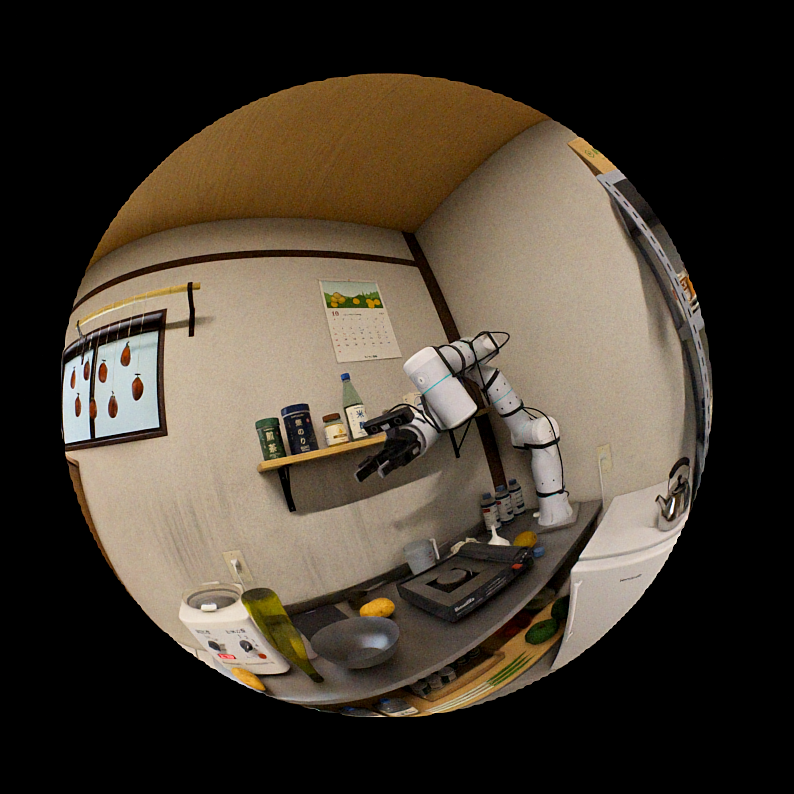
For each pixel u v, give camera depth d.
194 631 0.258
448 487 1.175
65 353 0.382
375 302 1.290
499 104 0.485
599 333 0.845
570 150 0.547
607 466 0.855
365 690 0.268
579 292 0.882
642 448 0.706
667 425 0.590
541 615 0.860
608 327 0.803
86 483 0.411
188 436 0.756
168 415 0.734
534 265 1.033
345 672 0.353
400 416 0.624
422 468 1.144
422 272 1.534
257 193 0.959
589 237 0.750
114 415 0.505
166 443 0.705
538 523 0.941
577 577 0.500
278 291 1.073
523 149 0.788
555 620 0.681
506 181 0.981
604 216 0.633
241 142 0.583
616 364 0.799
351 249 1.341
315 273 1.188
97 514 0.403
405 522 1.033
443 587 0.721
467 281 1.383
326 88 0.385
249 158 0.713
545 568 0.608
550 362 1.074
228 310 0.945
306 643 0.438
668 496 0.361
